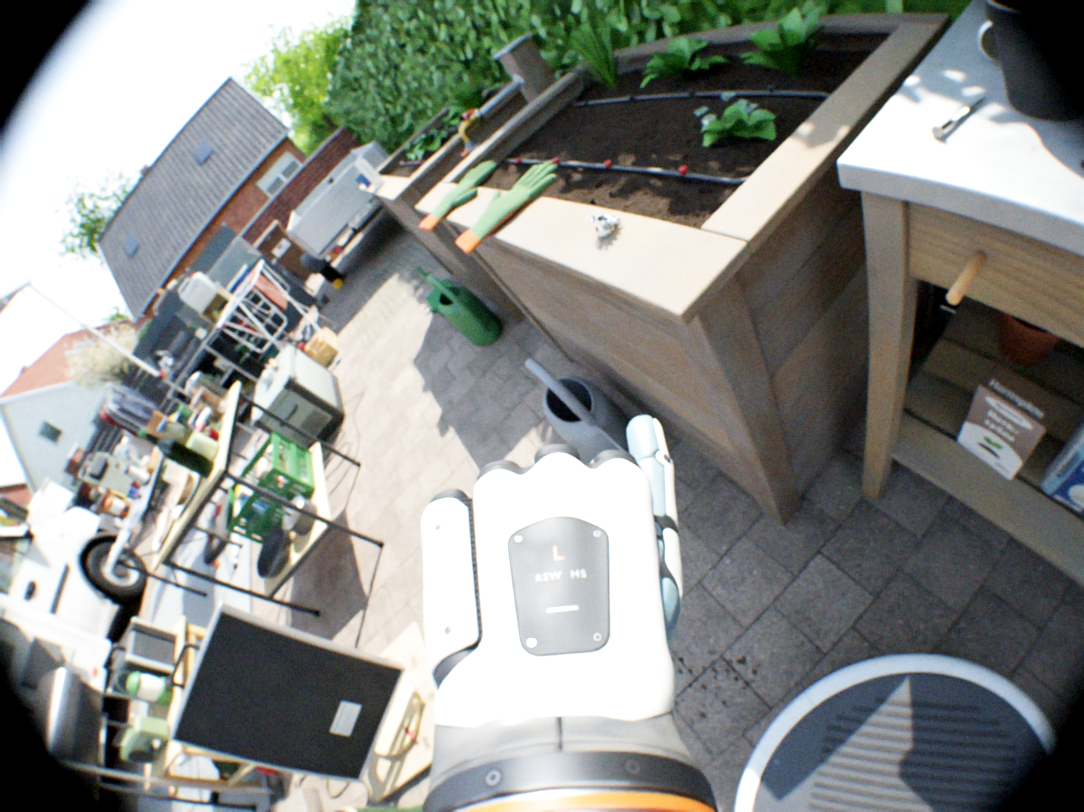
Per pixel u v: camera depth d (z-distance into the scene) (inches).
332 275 172.25
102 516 145.73
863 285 25.19
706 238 17.18
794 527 36.83
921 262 13.95
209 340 141.03
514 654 3.82
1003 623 22.57
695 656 35.52
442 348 91.11
